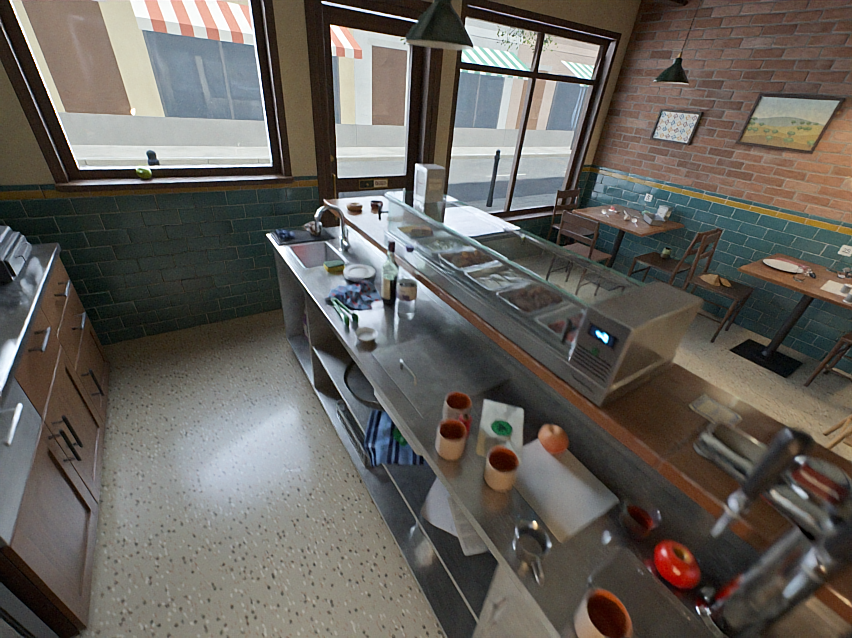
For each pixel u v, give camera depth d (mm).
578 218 3483
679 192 3869
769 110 3181
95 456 1748
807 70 2969
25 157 2035
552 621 735
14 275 1612
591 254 3507
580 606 720
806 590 614
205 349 2722
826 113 2927
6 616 971
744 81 3278
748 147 3350
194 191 2510
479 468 1012
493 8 3008
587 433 1152
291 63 2461
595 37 3801
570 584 793
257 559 1594
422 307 1715
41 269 1716
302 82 2544
